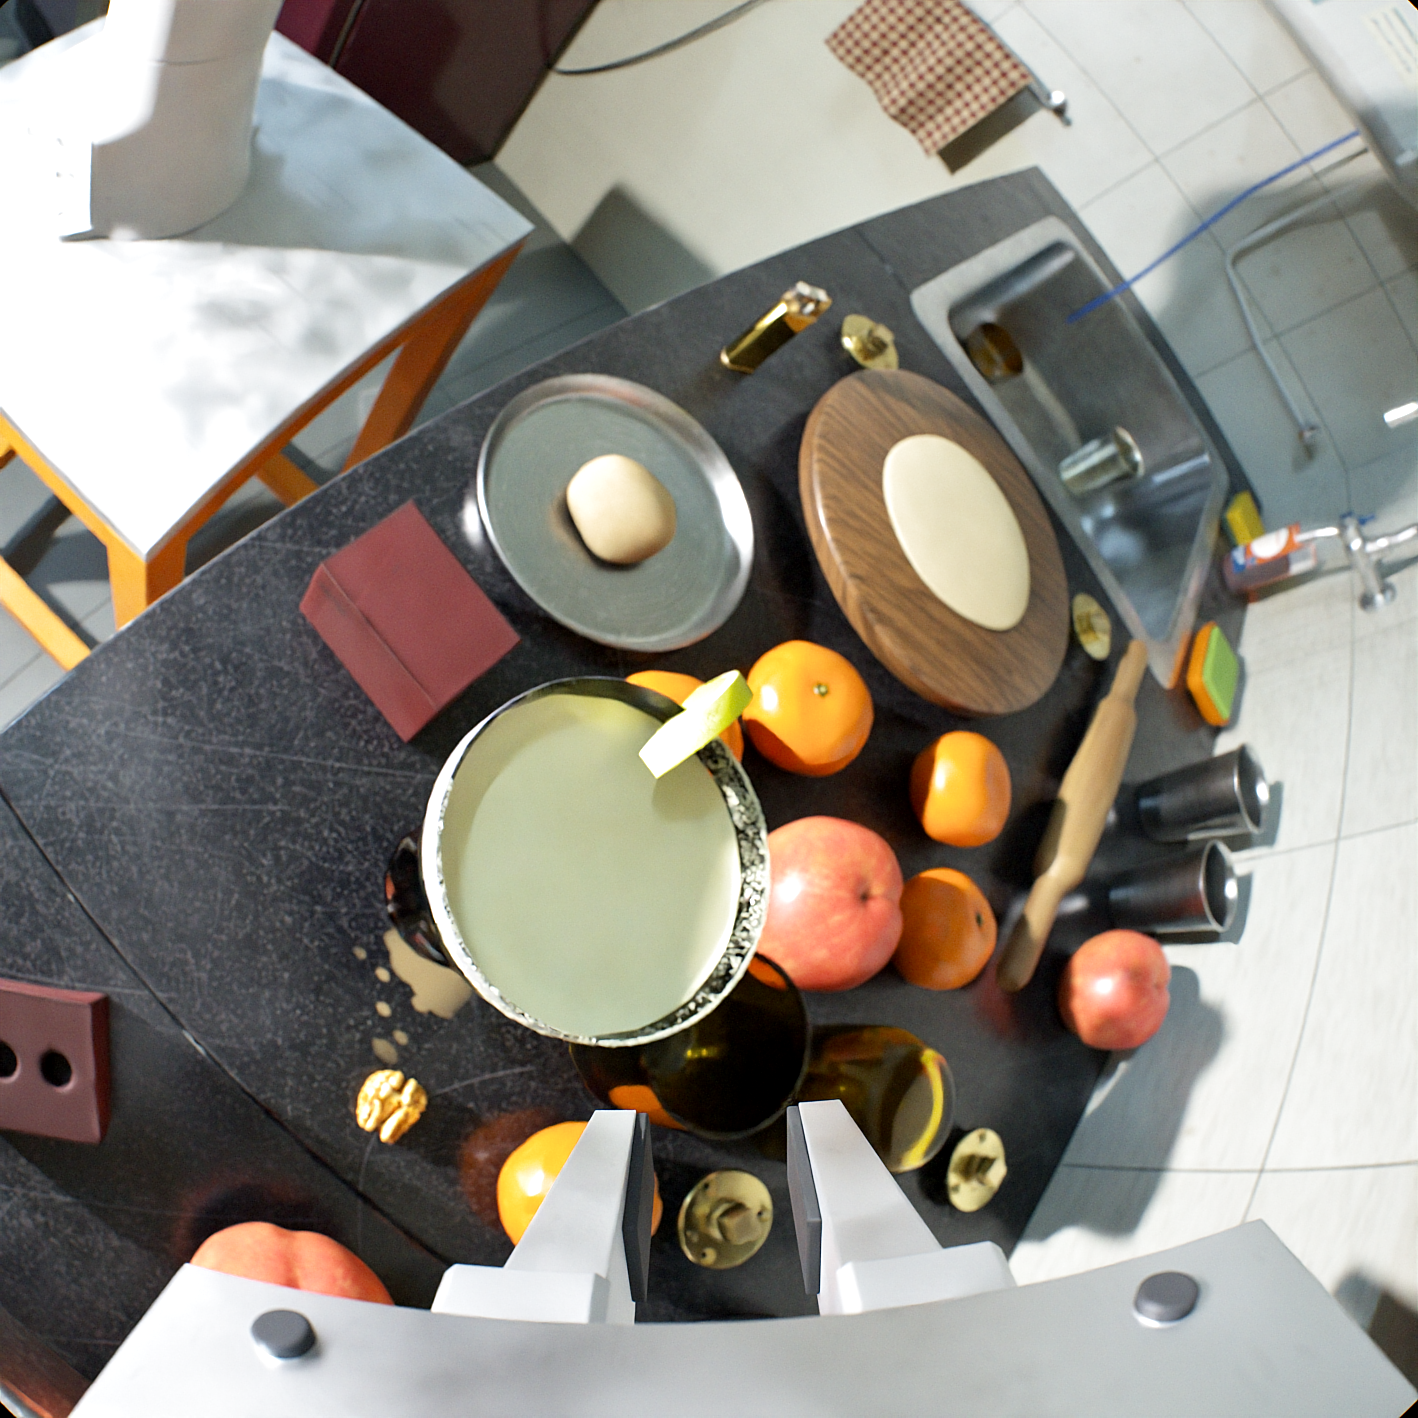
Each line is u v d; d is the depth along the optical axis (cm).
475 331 144.2
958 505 56.6
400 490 39.4
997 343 110.2
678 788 28.1
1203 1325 5.1
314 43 84.4
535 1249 9.0
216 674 32.7
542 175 153.2
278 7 32.9
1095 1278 6.1
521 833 24.8
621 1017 24.9
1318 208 81.6
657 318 51.6
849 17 96.0
